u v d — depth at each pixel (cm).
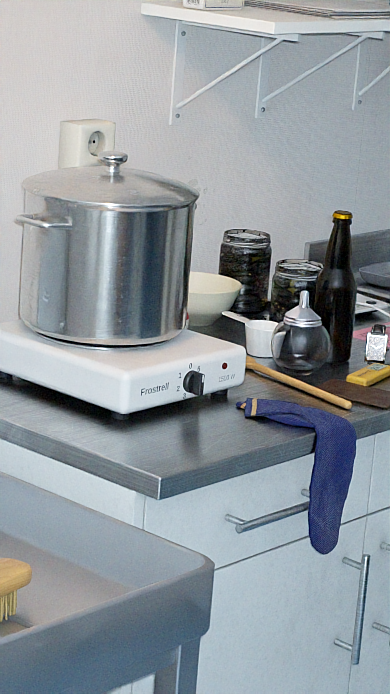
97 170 242.0
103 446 222.3
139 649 190.7
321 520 238.1
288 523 241.6
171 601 193.0
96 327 236.4
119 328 236.8
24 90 265.7
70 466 223.1
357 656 254.7
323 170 325.7
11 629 194.4
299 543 244.7
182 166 296.3
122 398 230.2
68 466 223.3
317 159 323.6
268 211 316.4
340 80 323.3
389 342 282.4
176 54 288.0
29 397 240.0
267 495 236.5
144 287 236.5
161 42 285.6
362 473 252.5
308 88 316.8
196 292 278.5
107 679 191.5
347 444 238.7
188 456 221.0
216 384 243.3
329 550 239.8
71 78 272.4
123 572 208.7
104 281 234.8
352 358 272.3
